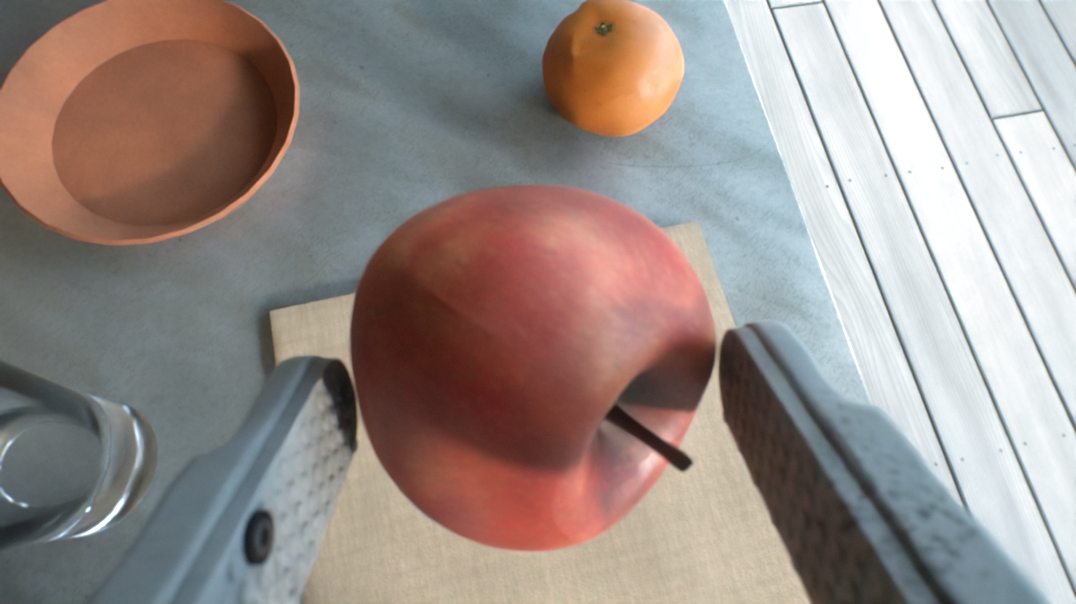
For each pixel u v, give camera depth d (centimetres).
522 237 9.4
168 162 29.6
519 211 10.0
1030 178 136.3
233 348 27.3
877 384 119.5
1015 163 137.5
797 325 29.1
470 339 8.7
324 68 32.2
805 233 30.7
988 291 127.1
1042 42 148.8
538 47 33.3
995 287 127.4
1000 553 6.3
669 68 28.1
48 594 23.9
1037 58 147.2
